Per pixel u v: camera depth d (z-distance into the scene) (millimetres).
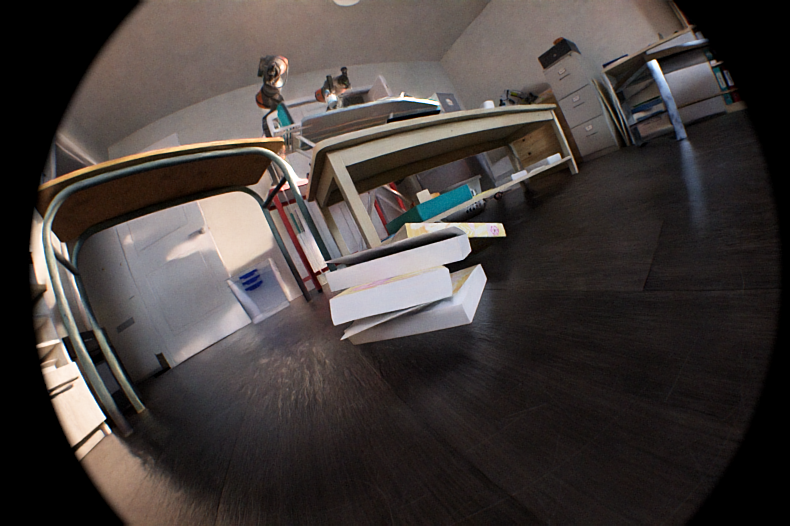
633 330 132
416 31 2447
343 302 248
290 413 242
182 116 1804
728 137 363
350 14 1820
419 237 310
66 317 293
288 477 146
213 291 1854
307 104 2459
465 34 2722
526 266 343
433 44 2835
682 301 121
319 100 1799
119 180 495
